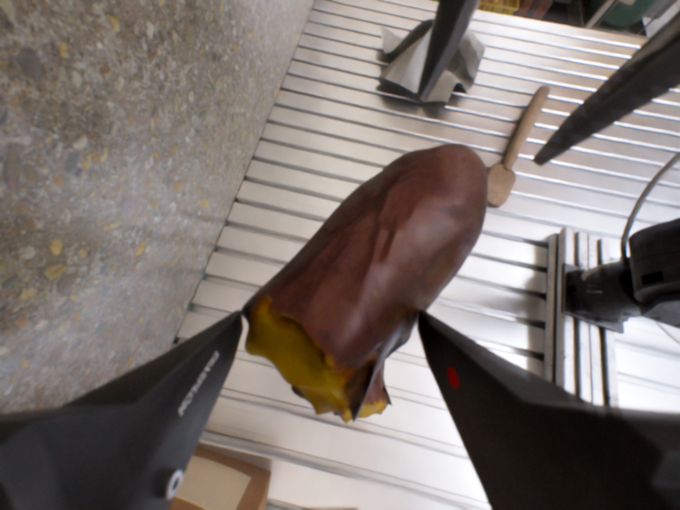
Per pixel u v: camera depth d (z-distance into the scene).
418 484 0.308
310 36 0.573
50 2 0.146
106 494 0.060
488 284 0.404
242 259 0.379
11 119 0.140
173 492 0.077
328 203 0.424
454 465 0.307
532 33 0.627
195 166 0.296
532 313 0.379
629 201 0.465
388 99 0.520
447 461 0.307
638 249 0.273
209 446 0.297
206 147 0.309
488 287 0.389
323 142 0.470
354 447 0.306
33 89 0.146
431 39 0.085
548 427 0.060
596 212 0.462
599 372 0.327
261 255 0.383
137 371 0.078
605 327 0.343
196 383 0.088
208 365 0.094
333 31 0.584
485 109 0.527
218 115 0.320
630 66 0.078
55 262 0.175
